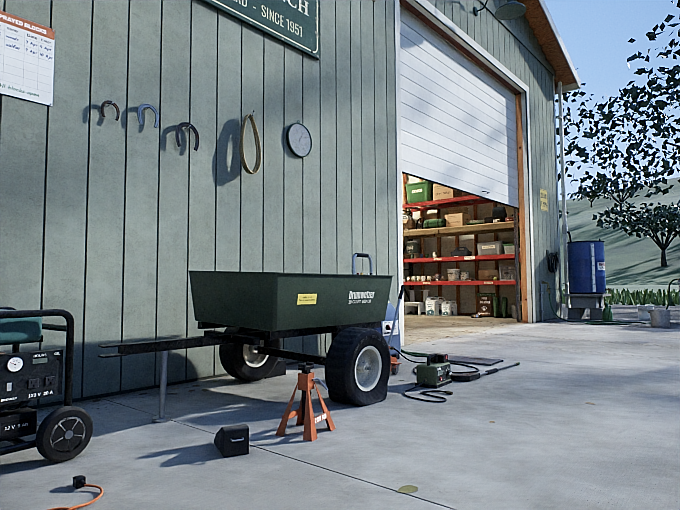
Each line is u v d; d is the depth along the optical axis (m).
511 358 3.959
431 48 5.924
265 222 3.562
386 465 1.617
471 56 6.665
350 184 4.333
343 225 4.234
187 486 1.456
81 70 2.626
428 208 10.278
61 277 2.504
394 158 4.885
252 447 1.805
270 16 3.654
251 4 3.518
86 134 2.630
